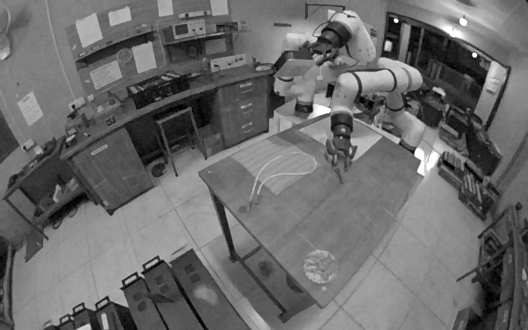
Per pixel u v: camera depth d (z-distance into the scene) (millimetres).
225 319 673
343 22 430
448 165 1723
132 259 1347
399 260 1191
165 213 1651
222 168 730
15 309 758
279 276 1241
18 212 1017
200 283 781
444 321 741
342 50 631
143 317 662
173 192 1818
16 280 998
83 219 1634
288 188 644
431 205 1498
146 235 1500
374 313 970
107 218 1635
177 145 2244
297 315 1050
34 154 1187
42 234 1347
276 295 1153
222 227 982
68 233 1507
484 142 1640
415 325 819
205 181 692
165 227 1551
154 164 2148
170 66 1748
